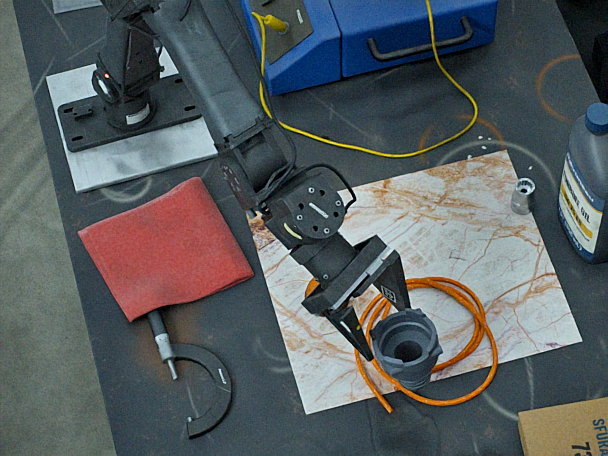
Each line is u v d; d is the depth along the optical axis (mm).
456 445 2051
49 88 2330
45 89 2342
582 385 2087
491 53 2351
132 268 2183
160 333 2120
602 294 2151
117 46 2074
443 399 2083
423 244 2195
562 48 2353
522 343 2117
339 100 2317
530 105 2305
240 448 2057
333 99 2319
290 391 2095
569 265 2175
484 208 2220
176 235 2208
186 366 2116
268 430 2068
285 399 2089
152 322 2130
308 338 2130
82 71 2343
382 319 2134
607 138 2024
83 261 2198
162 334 2120
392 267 1957
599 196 2039
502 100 2310
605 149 2021
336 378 2100
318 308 1954
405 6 2258
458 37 2253
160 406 2089
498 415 2070
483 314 2133
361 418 2073
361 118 2301
